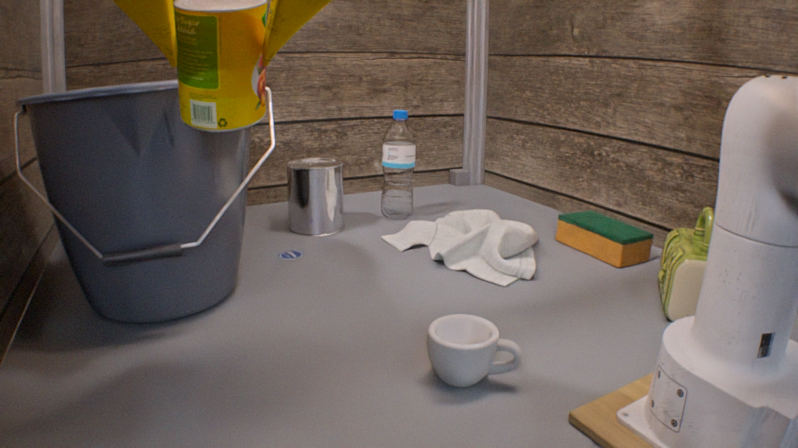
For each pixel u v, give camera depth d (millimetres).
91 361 475
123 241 496
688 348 349
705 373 318
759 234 287
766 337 298
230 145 547
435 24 1149
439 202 1106
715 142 700
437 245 823
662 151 797
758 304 296
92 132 444
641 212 857
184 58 370
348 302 635
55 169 467
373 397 447
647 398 391
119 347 507
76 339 515
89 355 486
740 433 284
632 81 829
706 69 690
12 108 592
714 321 324
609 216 928
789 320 296
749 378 304
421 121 1205
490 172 1254
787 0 543
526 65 1075
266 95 1027
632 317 588
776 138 264
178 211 512
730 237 307
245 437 387
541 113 1058
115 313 542
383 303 633
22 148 641
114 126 447
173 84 449
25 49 658
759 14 586
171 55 345
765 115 271
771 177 277
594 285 683
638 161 847
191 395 437
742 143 290
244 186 605
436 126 1226
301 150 1095
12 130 591
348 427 406
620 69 848
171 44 329
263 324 575
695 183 746
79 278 539
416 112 1192
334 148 1127
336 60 1072
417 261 771
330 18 1039
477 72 1190
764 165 277
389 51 1119
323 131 1105
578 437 387
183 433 385
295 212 878
